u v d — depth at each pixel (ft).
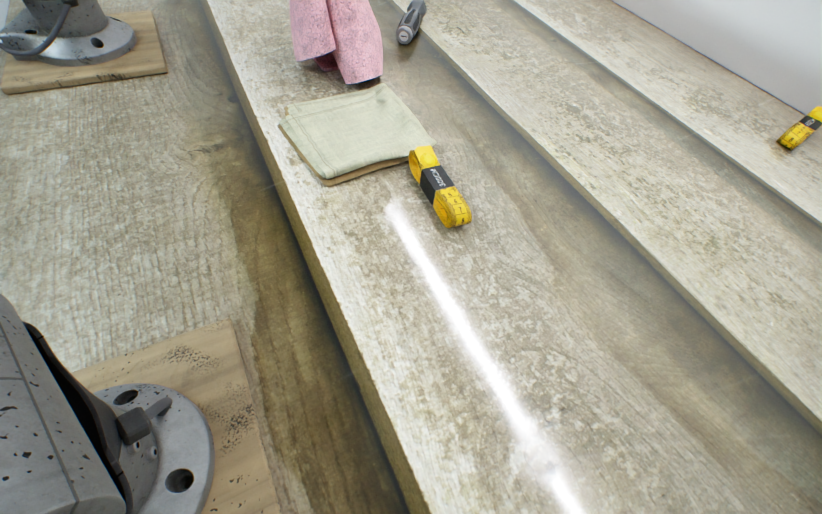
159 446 0.664
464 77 1.691
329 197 1.187
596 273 1.110
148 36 1.587
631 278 1.112
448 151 1.375
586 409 0.874
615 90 1.751
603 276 1.106
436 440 0.805
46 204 1.068
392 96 1.482
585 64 1.874
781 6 1.740
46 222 1.033
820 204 1.400
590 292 1.068
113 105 1.348
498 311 1.004
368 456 0.775
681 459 0.829
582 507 0.758
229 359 0.835
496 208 1.228
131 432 0.557
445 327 0.962
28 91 1.341
